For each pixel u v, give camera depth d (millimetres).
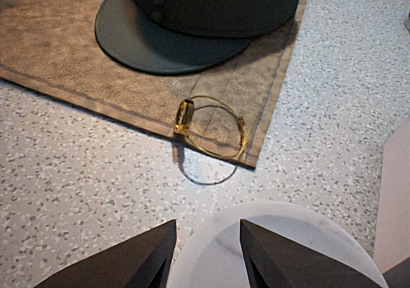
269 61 350
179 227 232
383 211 254
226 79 323
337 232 191
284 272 86
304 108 321
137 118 279
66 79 293
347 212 259
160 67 313
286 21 400
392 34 426
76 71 300
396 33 429
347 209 261
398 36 425
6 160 243
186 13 319
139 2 348
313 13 428
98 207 232
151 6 329
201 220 237
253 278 119
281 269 88
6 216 219
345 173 282
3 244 208
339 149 297
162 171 256
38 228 217
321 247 186
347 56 383
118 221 228
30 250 209
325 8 440
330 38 399
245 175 266
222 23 330
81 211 228
